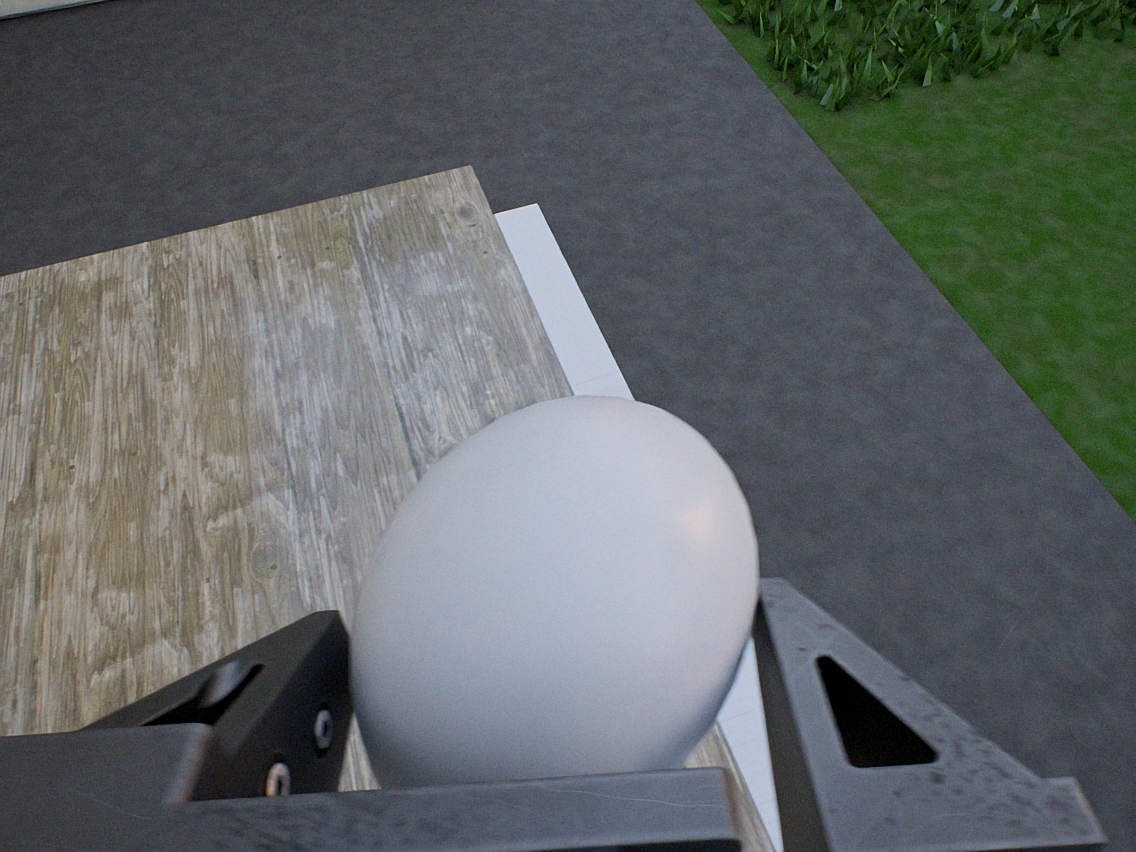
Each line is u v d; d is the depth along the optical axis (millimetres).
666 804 79
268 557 394
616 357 1494
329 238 524
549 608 110
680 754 122
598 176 1793
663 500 119
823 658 122
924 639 1177
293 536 400
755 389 1445
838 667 120
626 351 1502
